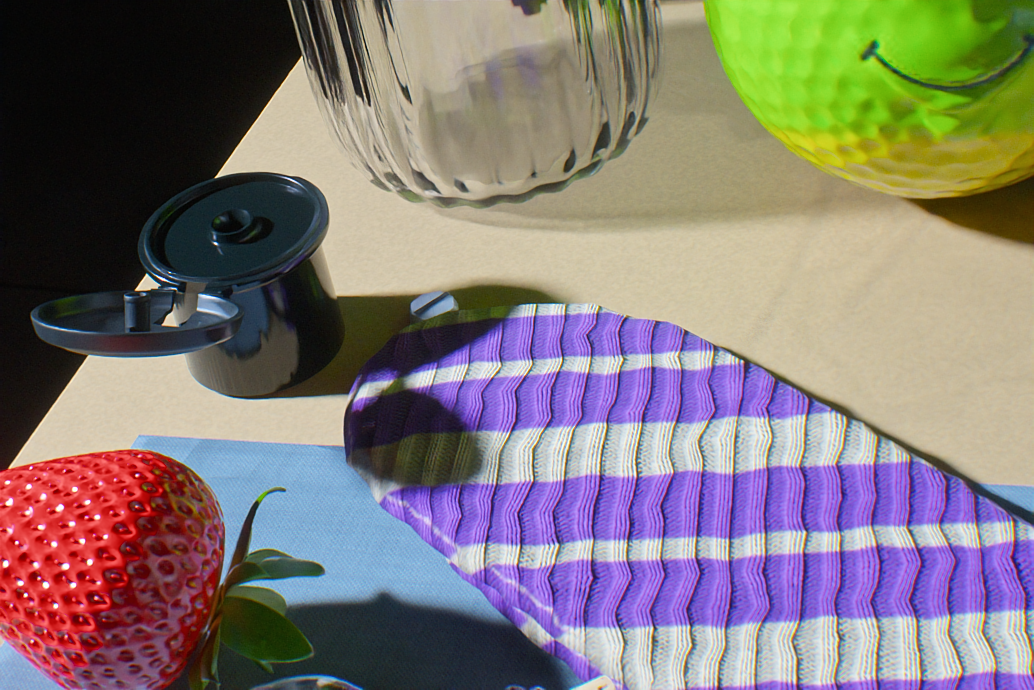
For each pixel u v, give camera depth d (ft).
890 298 1.379
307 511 1.327
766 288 1.409
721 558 1.203
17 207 7.166
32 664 1.195
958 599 1.150
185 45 7.712
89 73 7.691
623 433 1.289
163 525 1.168
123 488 1.178
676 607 1.183
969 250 1.399
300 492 1.340
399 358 1.392
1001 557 1.165
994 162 1.346
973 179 1.361
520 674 1.203
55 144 7.399
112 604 1.154
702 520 1.226
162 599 1.159
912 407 1.304
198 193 1.448
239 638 1.195
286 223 1.409
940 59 1.292
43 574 1.164
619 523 1.237
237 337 1.397
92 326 1.344
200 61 7.617
